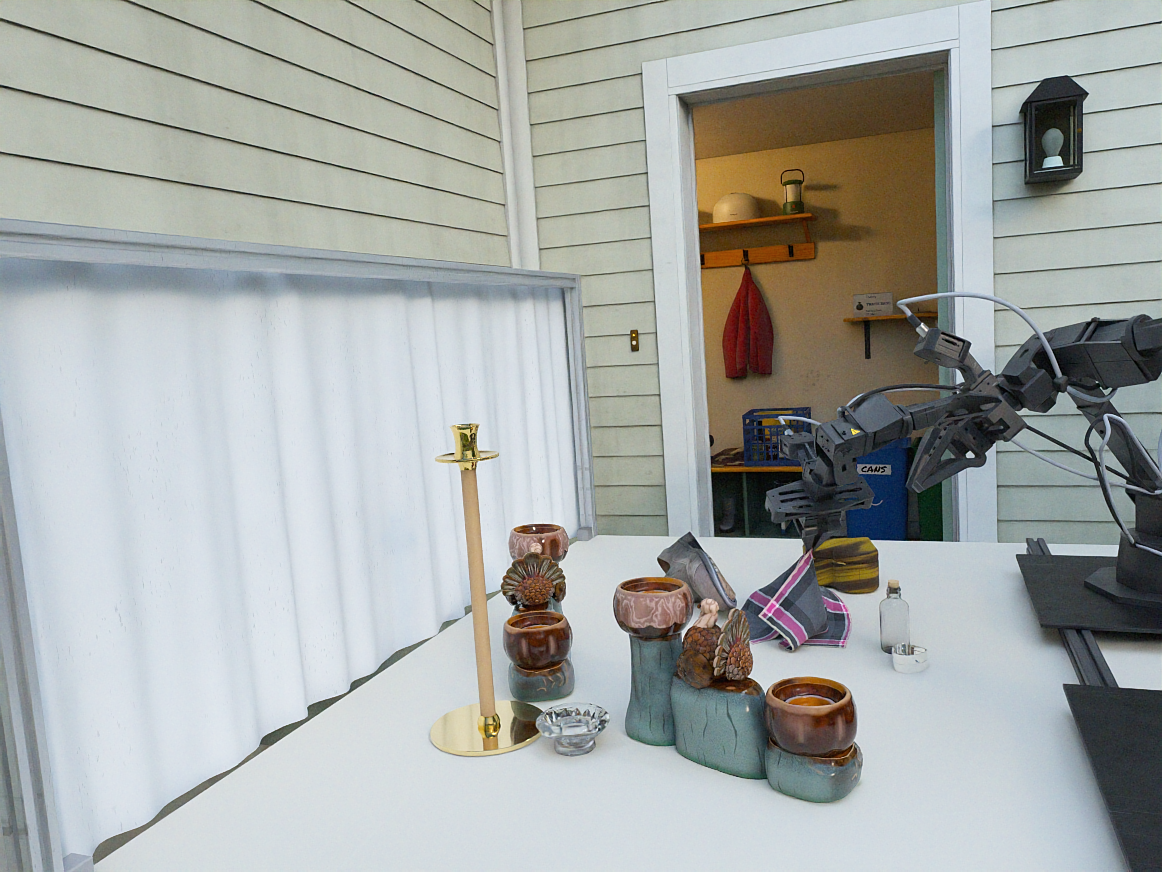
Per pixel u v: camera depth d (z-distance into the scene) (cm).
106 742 92.2
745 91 319.3
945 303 316.6
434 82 293.9
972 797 89.4
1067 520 292.6
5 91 158.9
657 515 343.2
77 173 171.5
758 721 95.3
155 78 189.0
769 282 511.5
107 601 91.6
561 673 118.9
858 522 470.9
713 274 522.3
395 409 140.8
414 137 281.0
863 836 83.9
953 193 291.5
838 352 503.1
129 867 87.2
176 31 194.5
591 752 104.0
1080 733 93.6
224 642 105.9
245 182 212.1
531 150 341.5
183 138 195.6
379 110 264.1
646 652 104.5
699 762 99.4
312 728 115.8
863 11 295.0
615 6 323.3
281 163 224.3
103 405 91.7
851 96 391.6
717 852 82.9
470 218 313.6
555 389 205.4
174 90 193.5
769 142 481.0
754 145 486.4
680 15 315.8
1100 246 279.8
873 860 80.2
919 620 140.6
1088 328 97.1
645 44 321.7
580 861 82.9
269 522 114.6
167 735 99.2
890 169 481.5
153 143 187.9
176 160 193.3
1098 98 274.9
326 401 126.3
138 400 96.2
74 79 171.1
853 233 492.2
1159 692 101.8
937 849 81.2
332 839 89.5
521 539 137.5
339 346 128.5
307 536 121.8
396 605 142.3
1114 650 123.9
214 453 106.5
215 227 203.0
